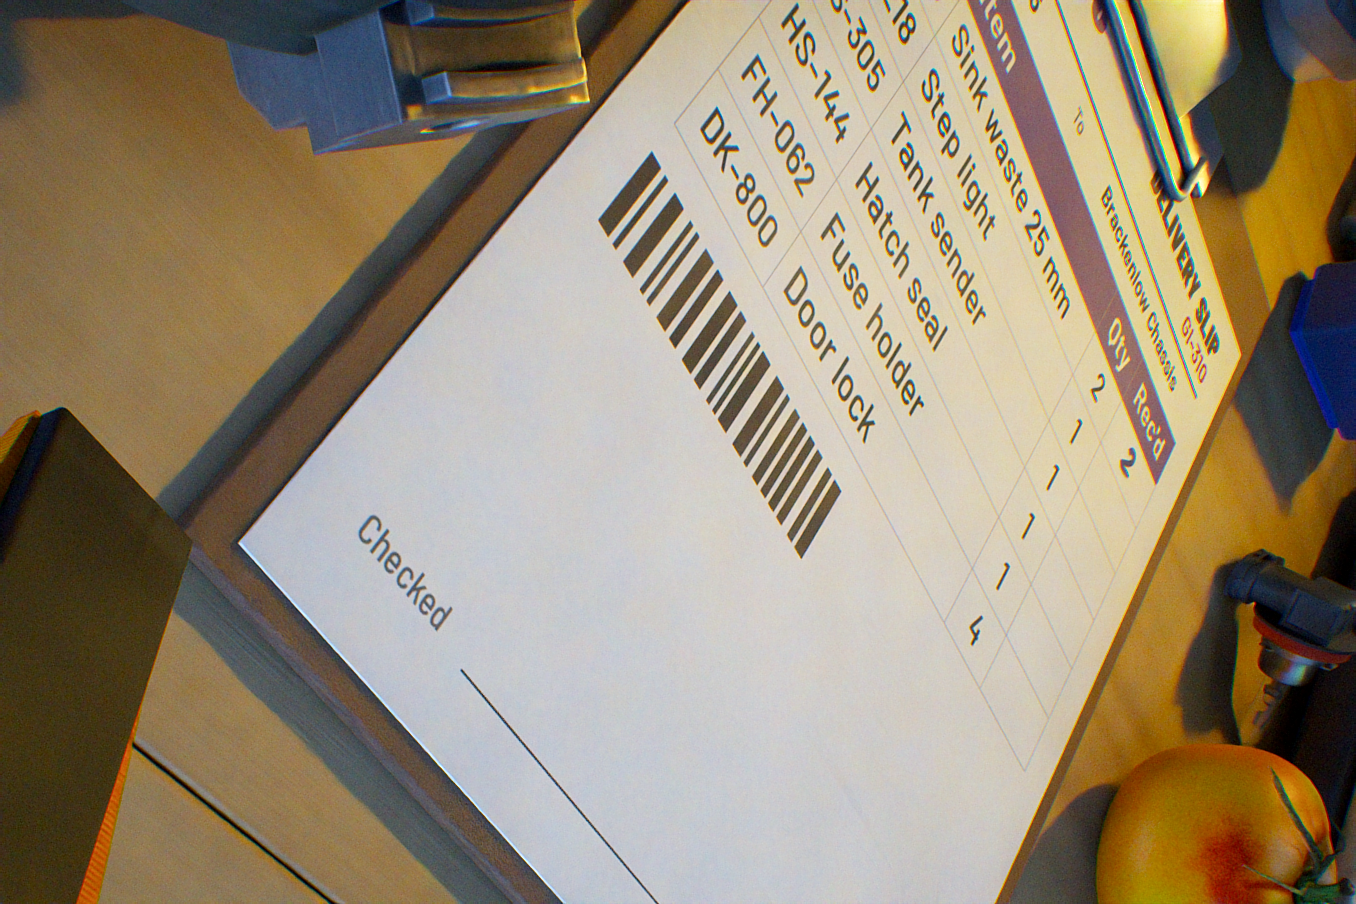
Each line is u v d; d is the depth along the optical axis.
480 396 0.232
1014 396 0.352
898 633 0.322
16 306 0.183
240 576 0.204
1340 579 0.538
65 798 0.078
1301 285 0.493
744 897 0.288
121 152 0.192
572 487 0.248
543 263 0.240
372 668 0.220
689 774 0.274
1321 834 0.382
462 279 0.228
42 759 0.078
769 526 0.287
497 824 0.240
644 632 0.263
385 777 0.229
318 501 0.212
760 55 0.276
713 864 0.281
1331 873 0.388
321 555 0.212
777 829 0.295
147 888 0.201
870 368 0.308
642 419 0.259
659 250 0.260
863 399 0.307
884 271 0.310
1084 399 0.377
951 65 0.323
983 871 0.354
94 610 0.084
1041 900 0.387
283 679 0.215
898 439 0.317
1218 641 0.461
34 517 0.082
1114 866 0.386
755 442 0.282
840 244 0.298
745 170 0.275
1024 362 0.354
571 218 0.244
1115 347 0.388
